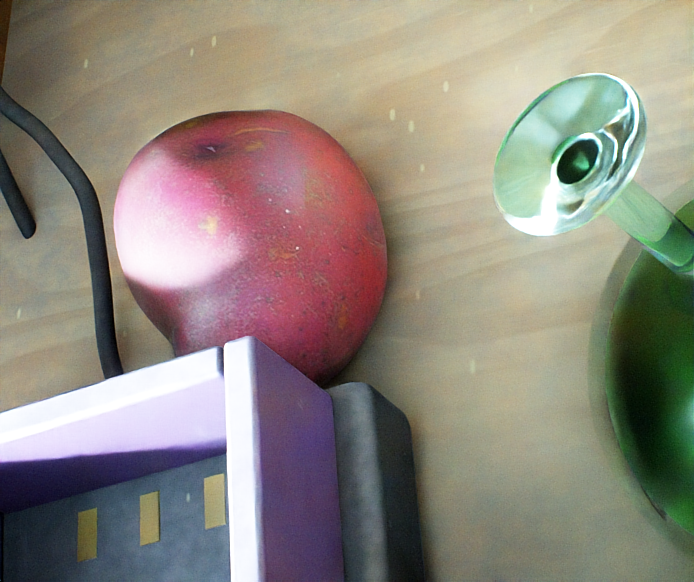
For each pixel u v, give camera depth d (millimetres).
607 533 392
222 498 407
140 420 389
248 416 361
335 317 411
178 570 404
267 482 356
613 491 396
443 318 443
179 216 410
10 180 534
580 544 394
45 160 551
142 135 533
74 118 553
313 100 503
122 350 495
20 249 537
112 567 414
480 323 437
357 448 395
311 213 411
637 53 452
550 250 437
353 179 427
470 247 450
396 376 442
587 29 464
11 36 590
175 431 396
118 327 500
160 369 380
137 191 421
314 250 408
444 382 434
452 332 440
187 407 384
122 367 492
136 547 413
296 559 358
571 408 412
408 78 489
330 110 498
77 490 425
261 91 516
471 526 411
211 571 399
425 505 420
